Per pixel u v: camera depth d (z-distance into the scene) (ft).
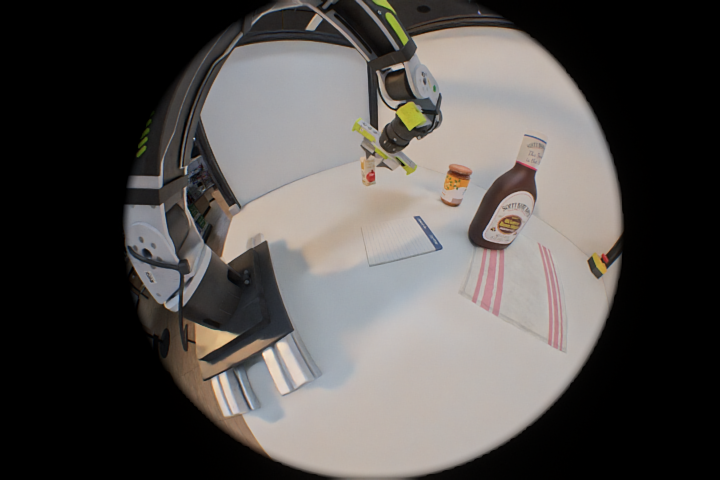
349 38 0.213
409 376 0.315
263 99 0.919
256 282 0.423
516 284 0.502
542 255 0.592
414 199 1.228
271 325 0.338
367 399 0.255
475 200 1.220
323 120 1.661
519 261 0.608
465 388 0.230
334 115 1.718
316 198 1.344
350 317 0.507
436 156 1.802
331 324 0.481
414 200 1.213
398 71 0.380
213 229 5.059
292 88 1.061
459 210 1.075
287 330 0.335
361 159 1.301
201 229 4.065
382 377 0.320
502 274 0.571
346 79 1.401
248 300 0.354
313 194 1.429
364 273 0.674
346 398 0.255
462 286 0.567
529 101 0.445
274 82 0.854
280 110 1.166
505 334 0.340
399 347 0.405
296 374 0.240
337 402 0.240
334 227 0.964
